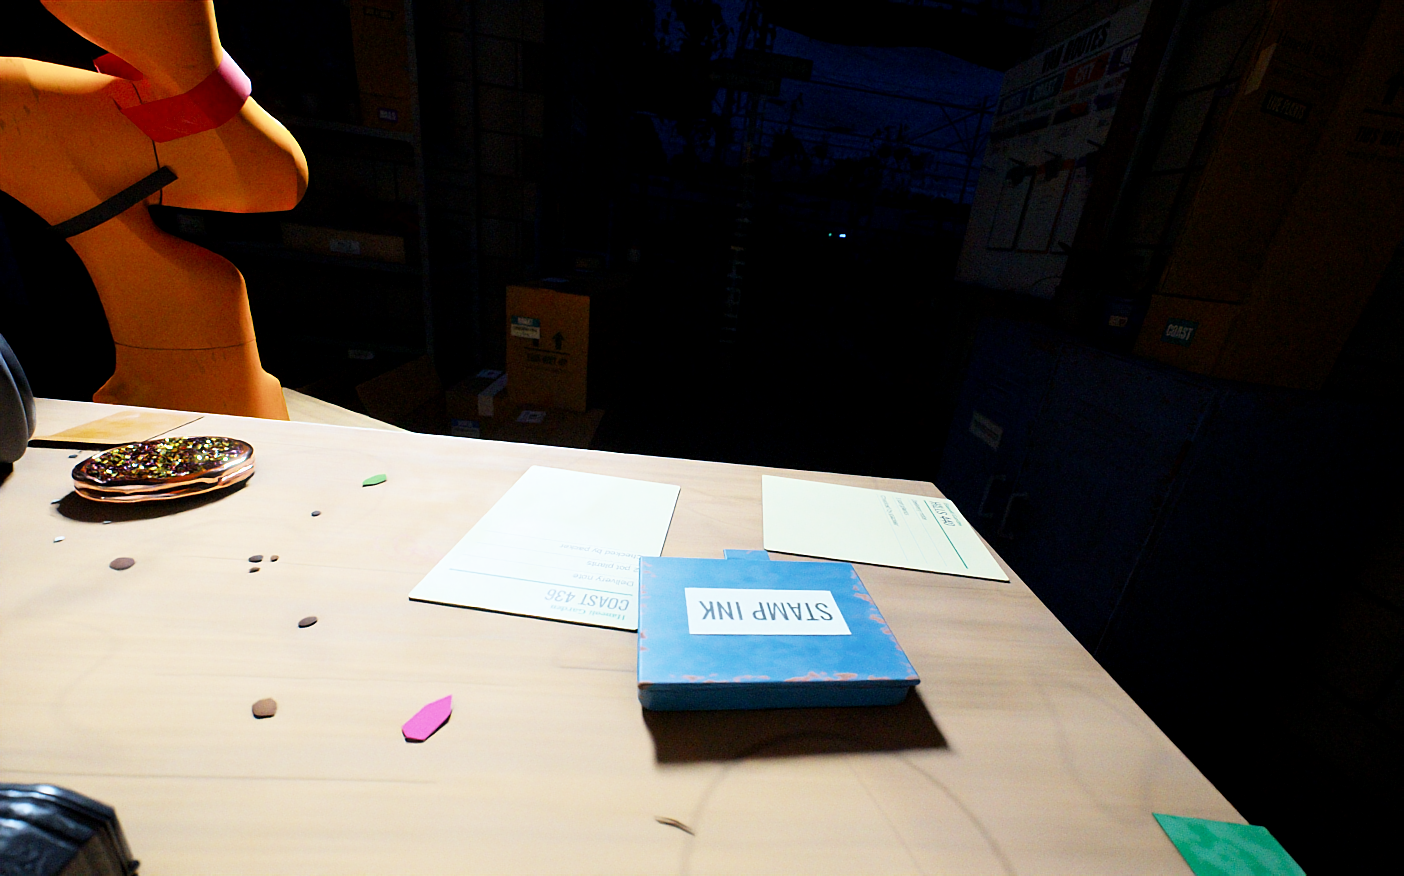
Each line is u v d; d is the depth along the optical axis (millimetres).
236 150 536
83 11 421
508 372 1680
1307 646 1079
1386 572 974
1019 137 2076
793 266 11045
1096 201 1495
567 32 2904
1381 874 935
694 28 4292
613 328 1891
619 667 219
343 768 166
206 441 322
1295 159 796
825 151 9225
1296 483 903
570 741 184
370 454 363
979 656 252
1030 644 265
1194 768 207
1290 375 918
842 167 11246
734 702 202
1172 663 1033
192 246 563
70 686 180
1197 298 1064
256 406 626
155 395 561
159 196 529
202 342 566
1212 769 1151
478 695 197
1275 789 1106
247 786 158
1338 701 1024
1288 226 836
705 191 16166
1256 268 856
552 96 2748
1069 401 1148
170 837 144
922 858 163
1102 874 165
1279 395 843
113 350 2270
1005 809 181
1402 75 766
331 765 166
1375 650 979
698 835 161
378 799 159
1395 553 965
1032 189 1956
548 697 200
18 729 165
